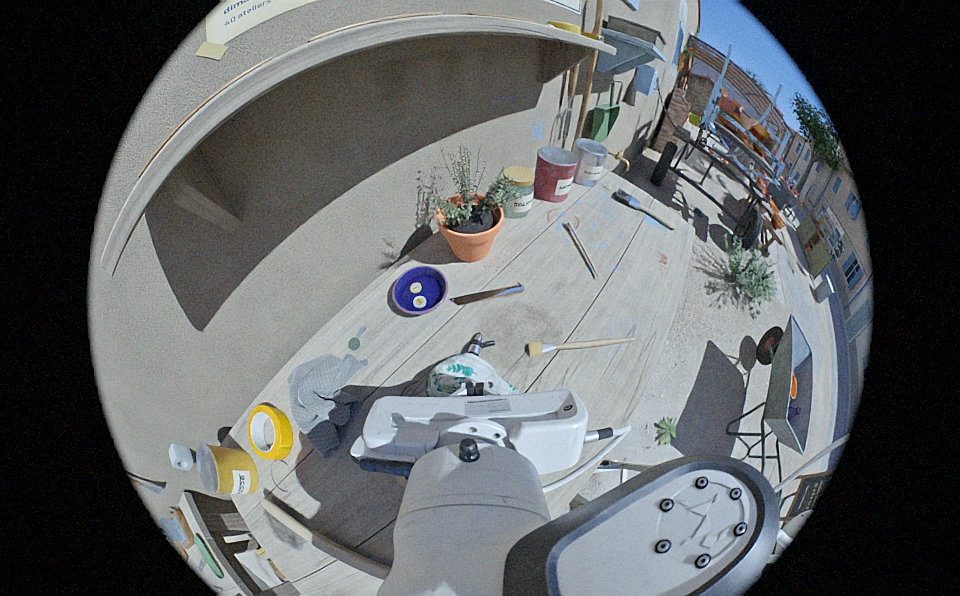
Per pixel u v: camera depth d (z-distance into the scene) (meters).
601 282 0.489
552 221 0.578
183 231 0.141
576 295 0.474
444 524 0.073
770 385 0.713
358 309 0.463
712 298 1.447
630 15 0.407
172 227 0.120
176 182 0.064
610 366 0.400
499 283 0.489
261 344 0.360
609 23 0.382
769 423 0.577
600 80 0.676
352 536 0.245
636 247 0.542
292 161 0.244
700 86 4.253
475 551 0.060
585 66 0.551
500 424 0.185
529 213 0.592
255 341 0.343
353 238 0.429
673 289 0.480
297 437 0.329
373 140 0.328
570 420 0.165
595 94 0.729
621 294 0.474
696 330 1.319
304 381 0.330
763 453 0.452
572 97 0.587
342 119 0.261
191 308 0.193
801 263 1.841
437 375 0.344
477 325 0.446
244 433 0.310
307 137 0.239
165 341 0.148
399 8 0.163
